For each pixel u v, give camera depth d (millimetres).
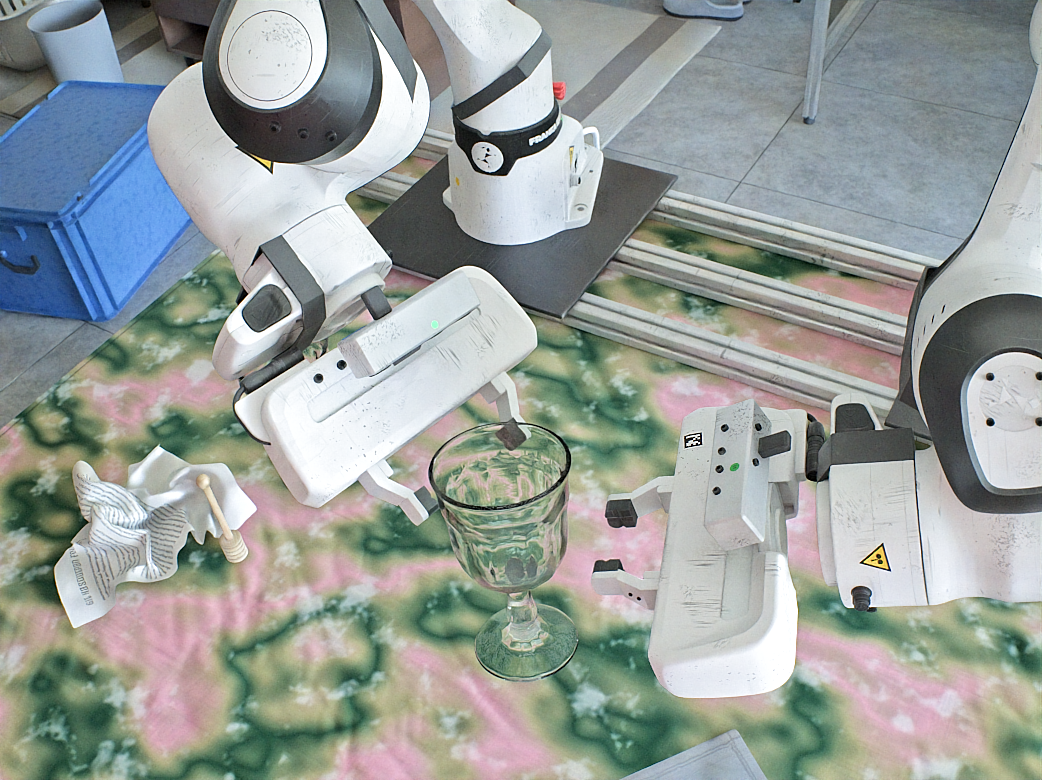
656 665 564
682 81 3122
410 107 641
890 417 960
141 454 1055
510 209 1169
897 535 548
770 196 2668
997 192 593
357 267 644
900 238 2504
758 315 1128
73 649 894
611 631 865
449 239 1211
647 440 1013
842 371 1058
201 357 1154
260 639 887
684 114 2986
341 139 566
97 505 931
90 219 2400
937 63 3089
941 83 3004
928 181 2662
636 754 787
